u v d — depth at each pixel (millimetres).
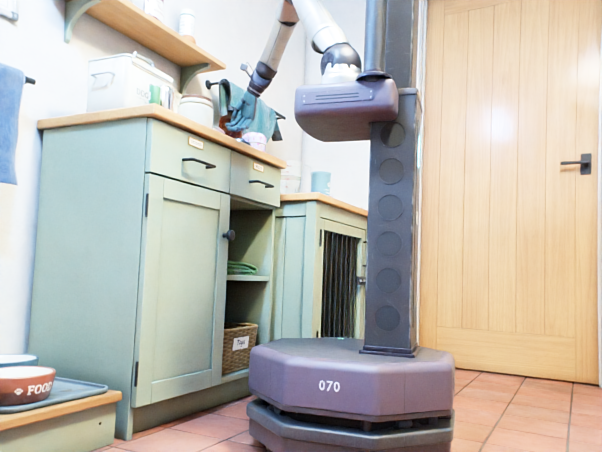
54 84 1723
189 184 1630
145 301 1438
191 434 1487
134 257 1452
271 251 2066
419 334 2897
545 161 2681
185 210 1592
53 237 1605
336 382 1181
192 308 1622
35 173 1662
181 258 1576
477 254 2793
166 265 1519
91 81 1620
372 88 1287
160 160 1488
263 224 2091
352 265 2966
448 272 2852
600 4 2631
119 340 1453
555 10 2717
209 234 1694
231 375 1831
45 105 1694
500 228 2750
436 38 2983
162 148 1495
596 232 2556
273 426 1245
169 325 1532
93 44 1859
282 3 1695
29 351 1612
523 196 2714
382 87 1281
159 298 1495
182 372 1584
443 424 1274
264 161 1973
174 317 1550
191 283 1617
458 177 2867
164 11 2173
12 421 1126
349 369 1178
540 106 2712
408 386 1192
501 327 2712
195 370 1637
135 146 1482
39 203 1645
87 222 1545
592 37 2633
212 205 1697
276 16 1743
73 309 1543
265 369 1310
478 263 2787
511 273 2710
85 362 1504
